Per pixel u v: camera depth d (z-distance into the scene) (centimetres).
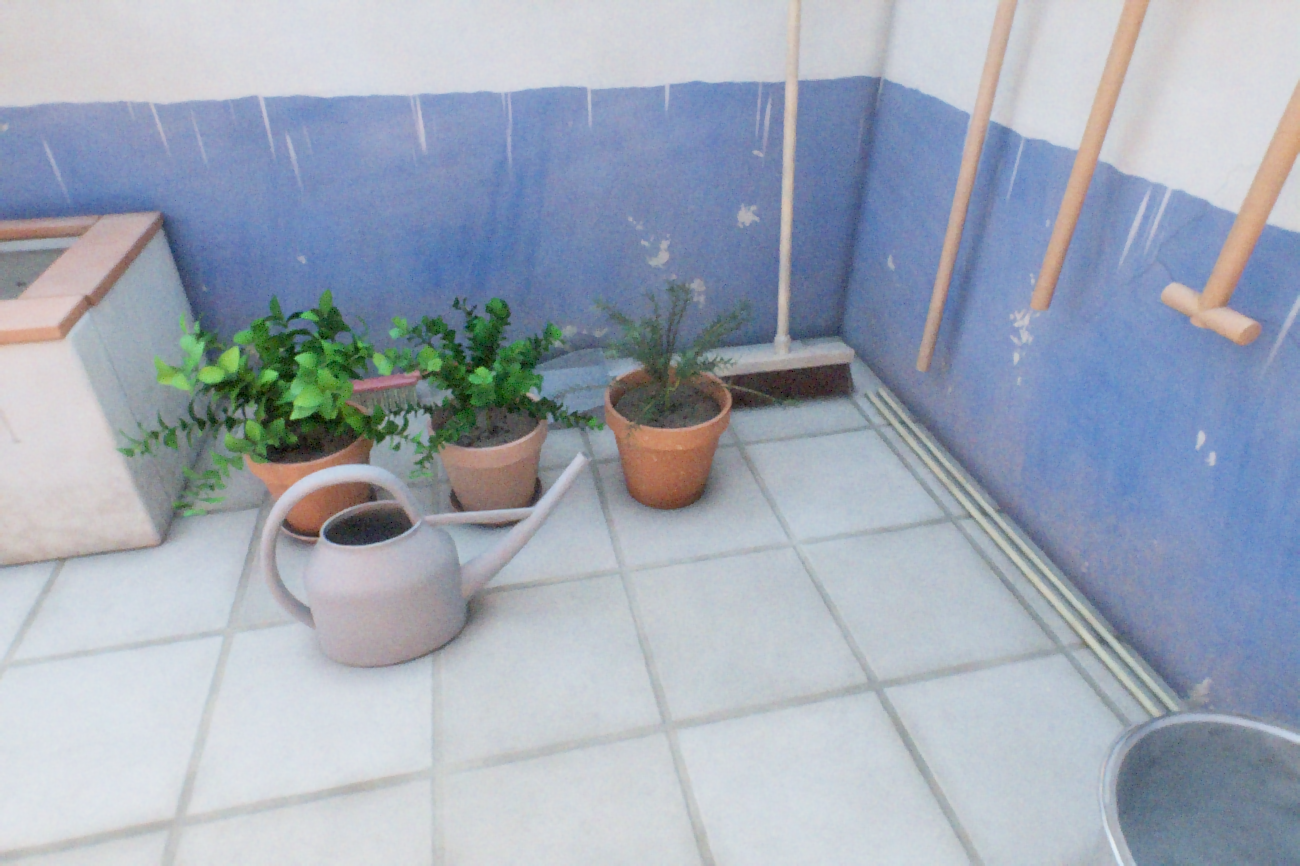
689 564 129.0
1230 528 97.4
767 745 101.4
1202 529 101.3
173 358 145.8
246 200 149.8
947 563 129.6
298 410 119.2
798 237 180.2
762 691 108.3
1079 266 116.6
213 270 155.5
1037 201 123.6
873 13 156.7
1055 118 117.8
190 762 98.8
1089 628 118.2
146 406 131.9
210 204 148.8
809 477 148.8
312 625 111.1
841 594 123.7
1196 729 76.6
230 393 115.7
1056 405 124.7
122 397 123.6
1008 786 96.9
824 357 166.2
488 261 167.0
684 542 133.5
